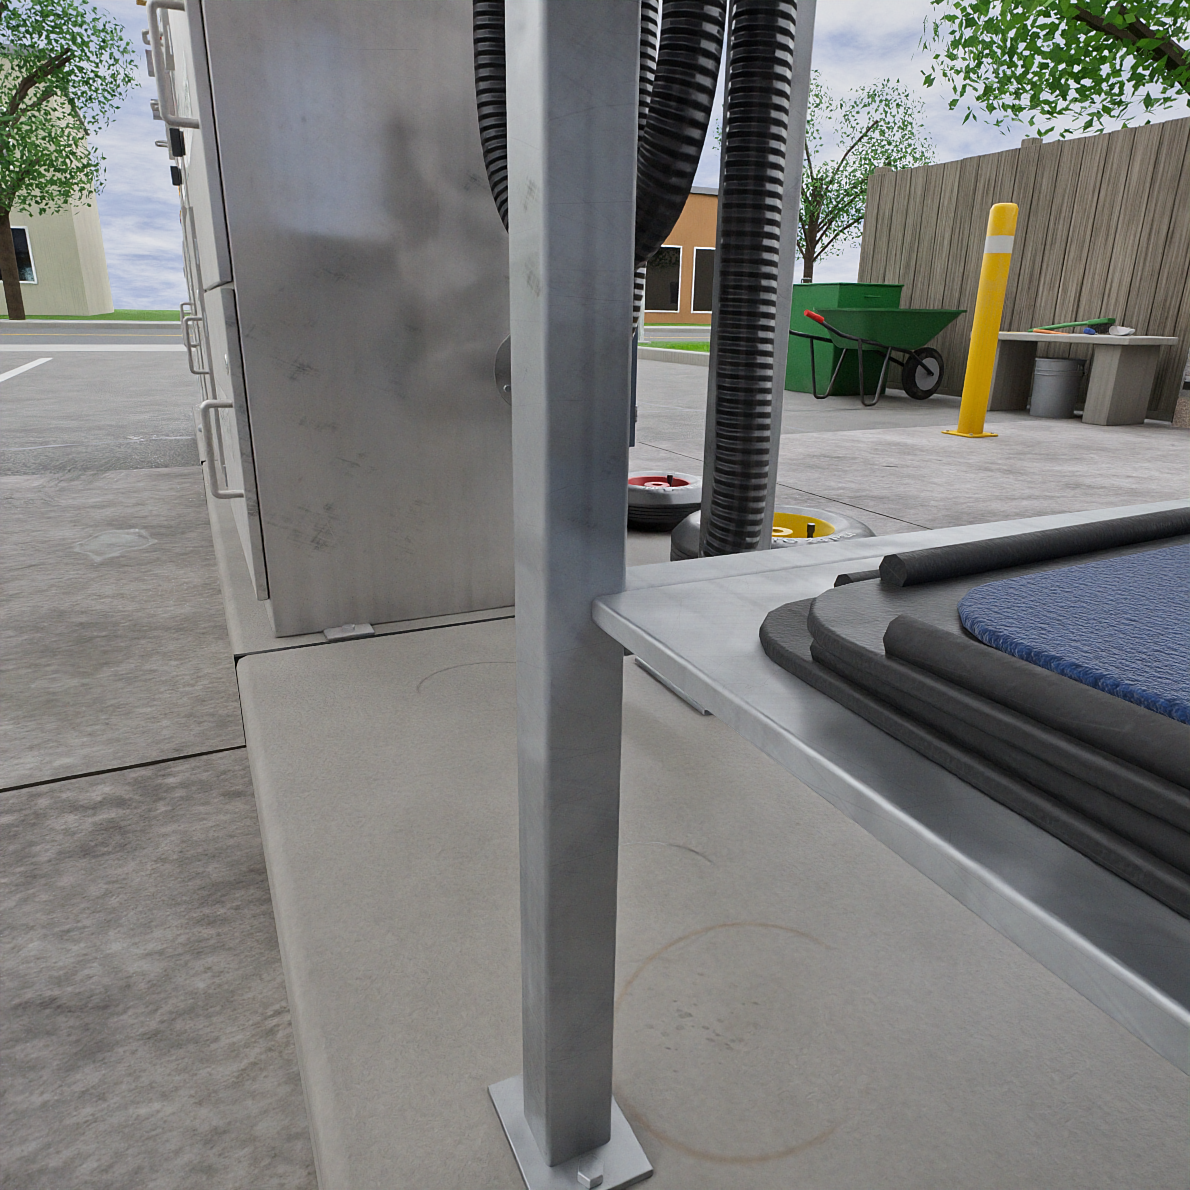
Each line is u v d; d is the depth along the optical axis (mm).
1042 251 5136
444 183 1013
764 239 699
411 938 574
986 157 5401
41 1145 556
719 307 734
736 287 713
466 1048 490
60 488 2512
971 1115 454
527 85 277
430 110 983
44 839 872
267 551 1050
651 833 695
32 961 711
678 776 781
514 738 845
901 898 623
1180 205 4409
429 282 1039
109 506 2301
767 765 803
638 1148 428
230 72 890
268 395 998
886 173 6159
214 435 2053
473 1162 424
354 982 536
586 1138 422
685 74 629
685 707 918
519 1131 435
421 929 583
